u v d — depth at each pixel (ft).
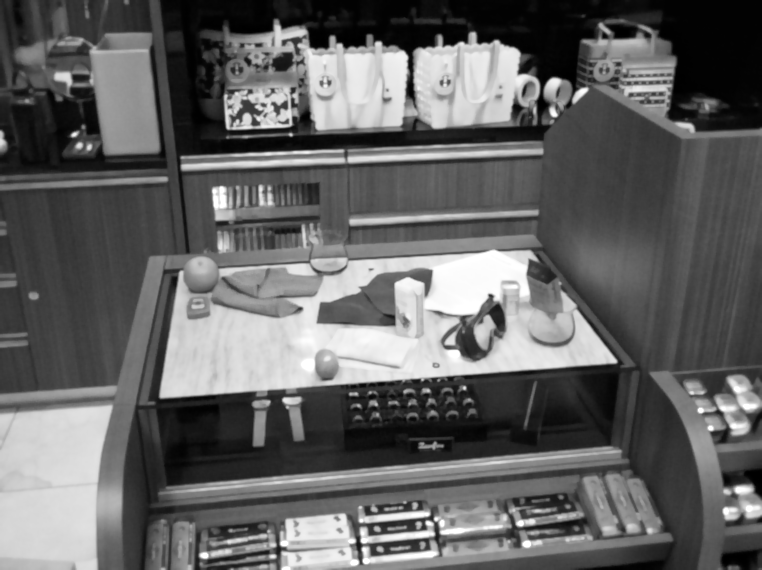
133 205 9.164
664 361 4.705
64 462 9.199
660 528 4.575
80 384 9.950
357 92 9.202
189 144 9.029
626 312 4.951
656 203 4.485
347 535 4.471
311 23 10.006
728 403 4.512
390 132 9.284
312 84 9.089
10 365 9.727
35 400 10.165
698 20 10.645
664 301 4.545
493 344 4.879
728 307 4.618
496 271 5.930
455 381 4.649
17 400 10.132
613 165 5.002
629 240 4.848
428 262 6.079
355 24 10.081
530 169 9.637
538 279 5.156
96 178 9.042
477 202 9.711
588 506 4.670
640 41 10.212
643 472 4.858
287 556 4.371
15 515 8.430
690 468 4.298
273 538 4.447
